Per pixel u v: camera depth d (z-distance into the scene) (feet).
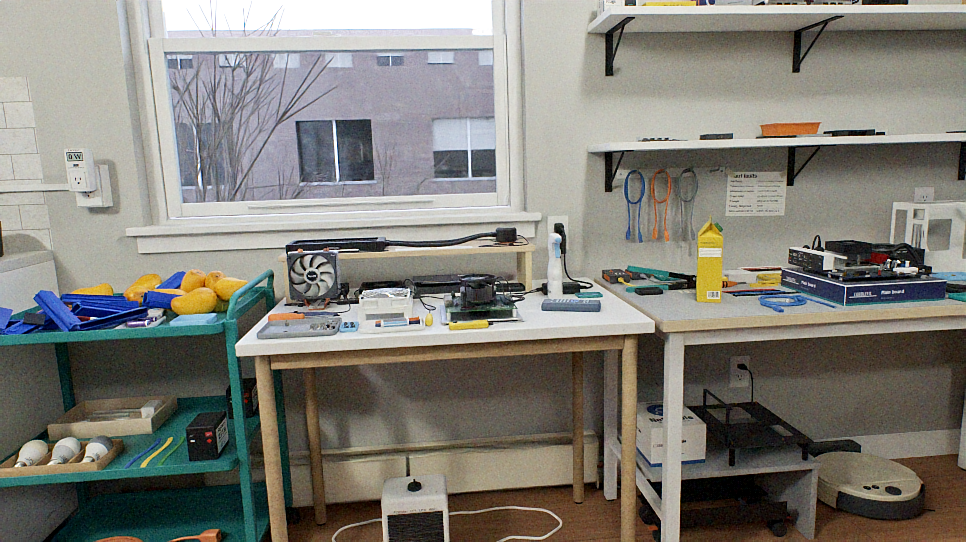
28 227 6.319
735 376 7.384
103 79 6.167
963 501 6.806
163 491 6.614
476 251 5.940
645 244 7.023
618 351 7.200
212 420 5.278
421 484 5.846
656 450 6.015
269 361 4.674
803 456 6.084
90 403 6.266
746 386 7.428
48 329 5.112
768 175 7.037
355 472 6.878
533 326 4.764
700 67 6.760
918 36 6.956
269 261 6.623
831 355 7.491
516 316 4.955
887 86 7.013
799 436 6.153
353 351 4.723
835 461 7.173
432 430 7.122
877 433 7.732
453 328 4.707
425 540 5.806
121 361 6.634
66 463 5.037
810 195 7.131
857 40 6.891
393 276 6.786
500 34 6.825
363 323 4.933
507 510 6.895
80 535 5.947
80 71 6.133
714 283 5.350
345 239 6.307
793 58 6.821
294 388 6.876
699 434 6.043
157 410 5.945
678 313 5.035
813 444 7.526
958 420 7.822
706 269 5.349
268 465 4.778
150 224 6.598
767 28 6.609
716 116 6.867
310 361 4.702
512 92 6.808
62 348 6.113
